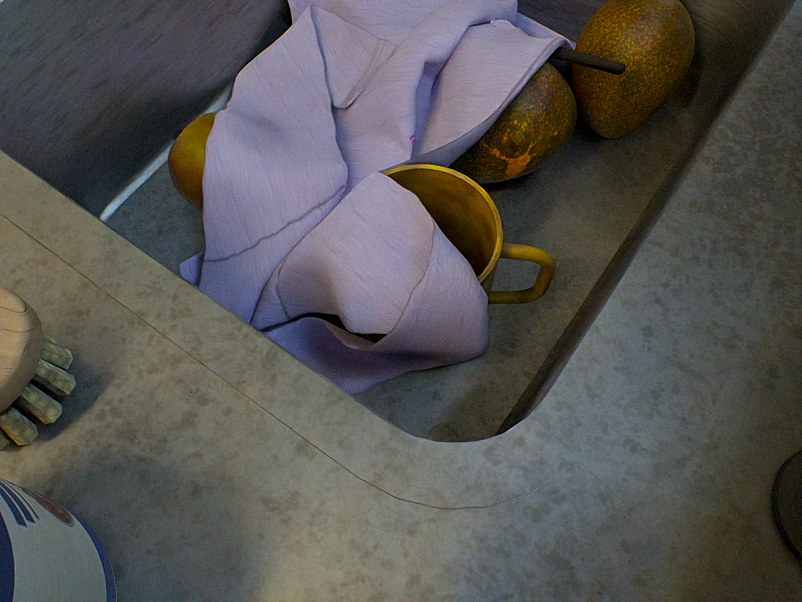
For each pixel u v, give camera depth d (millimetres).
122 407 256
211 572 232
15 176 298
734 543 236
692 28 442
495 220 372
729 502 242
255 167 423
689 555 235
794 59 328
